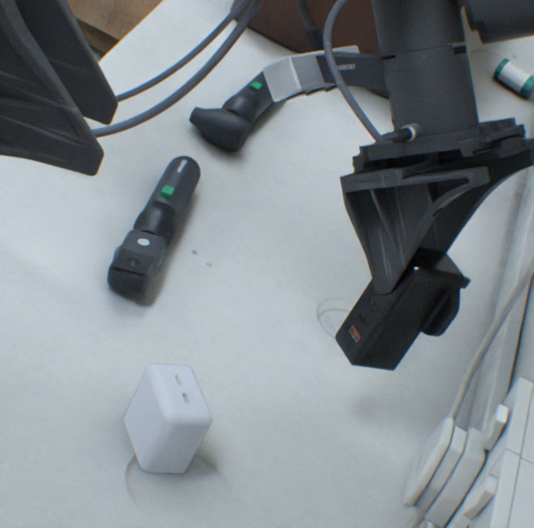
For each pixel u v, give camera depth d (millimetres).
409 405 1055
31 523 813
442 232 971
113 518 842
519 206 1395
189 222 1132
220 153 1240
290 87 929
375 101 1453
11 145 545
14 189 1071
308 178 1268
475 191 951
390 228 915
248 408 976
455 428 789
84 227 1069
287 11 1446
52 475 850
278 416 982
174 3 1447
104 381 938
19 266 999
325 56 945
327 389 1030
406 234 913
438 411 1064
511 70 1614
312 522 910
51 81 527
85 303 996
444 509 780
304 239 1182
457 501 775
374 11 908
